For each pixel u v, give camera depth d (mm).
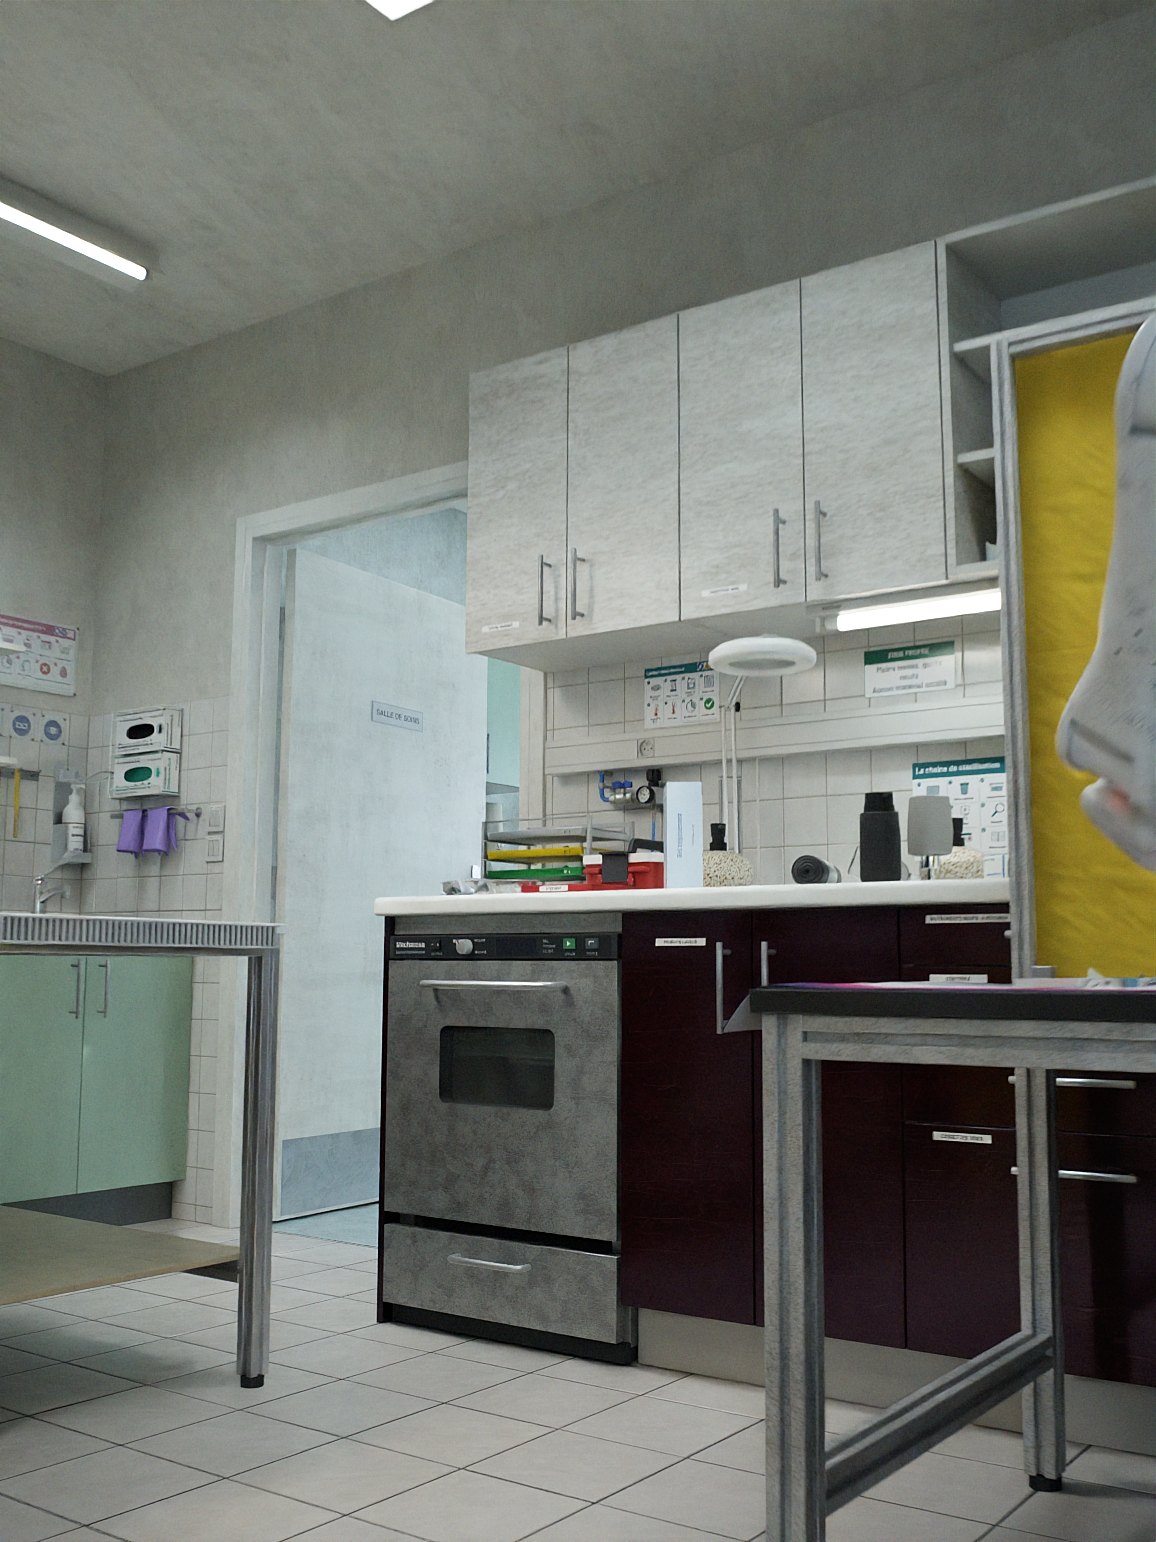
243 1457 2264
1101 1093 2328
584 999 2918
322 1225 4331
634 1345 2837
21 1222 2974
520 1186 2958
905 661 3241
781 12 3119
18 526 4767
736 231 3637
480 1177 3018
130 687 4828
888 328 2984
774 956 2691
